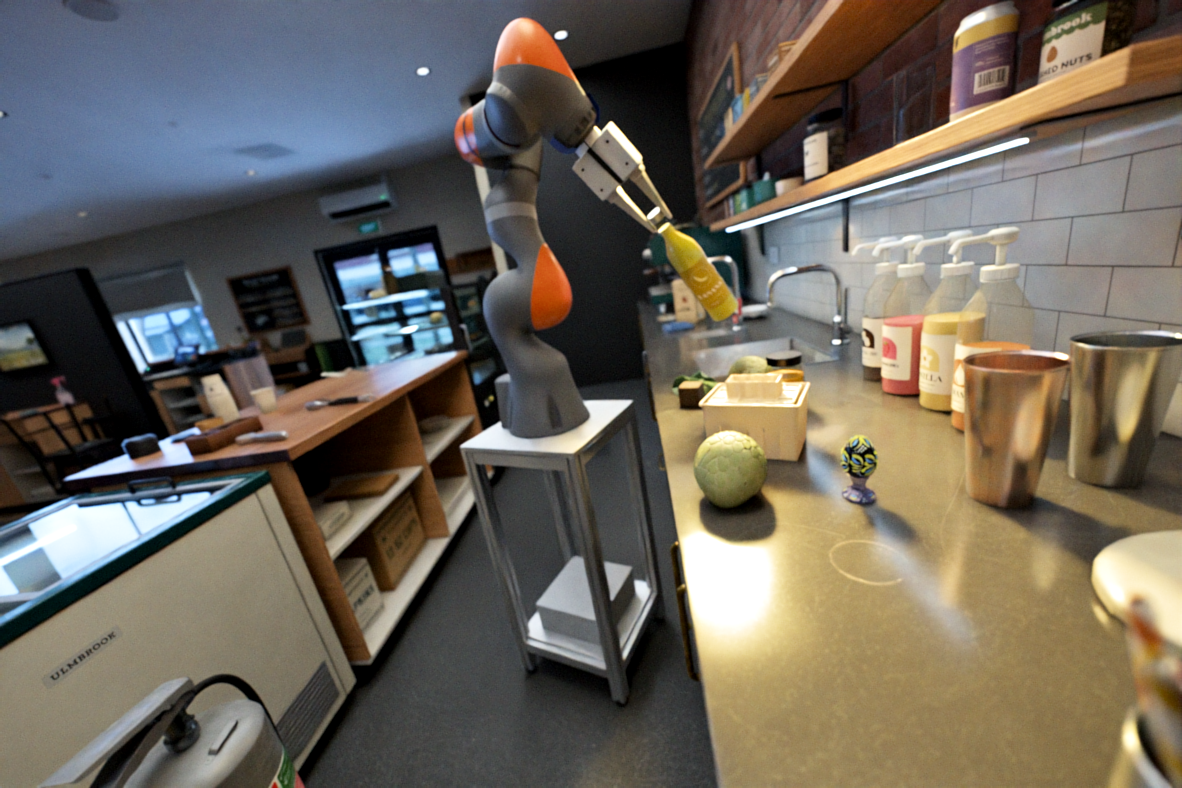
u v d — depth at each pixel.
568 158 4.254
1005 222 0.825
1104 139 0.639
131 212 5.800
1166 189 0.574
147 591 0.932
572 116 0.789
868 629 0.404
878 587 0.447
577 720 1.302
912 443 0.708
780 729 0.336
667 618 1.606
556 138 0.819
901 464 0.656
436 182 6.066
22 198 4.662
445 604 1.891
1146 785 0.176
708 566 0.520
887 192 1.177
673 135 4.112
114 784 0.623
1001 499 0.523
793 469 0.697
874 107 1.203
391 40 3.077
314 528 1.357
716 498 0.611
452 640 1.688
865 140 1.271
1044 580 0.420
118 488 1.377
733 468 0.600
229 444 1.416
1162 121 0.568
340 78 3.451
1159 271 0.594
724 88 2.589
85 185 4.627
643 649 1.497
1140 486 0.520
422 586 2.013
